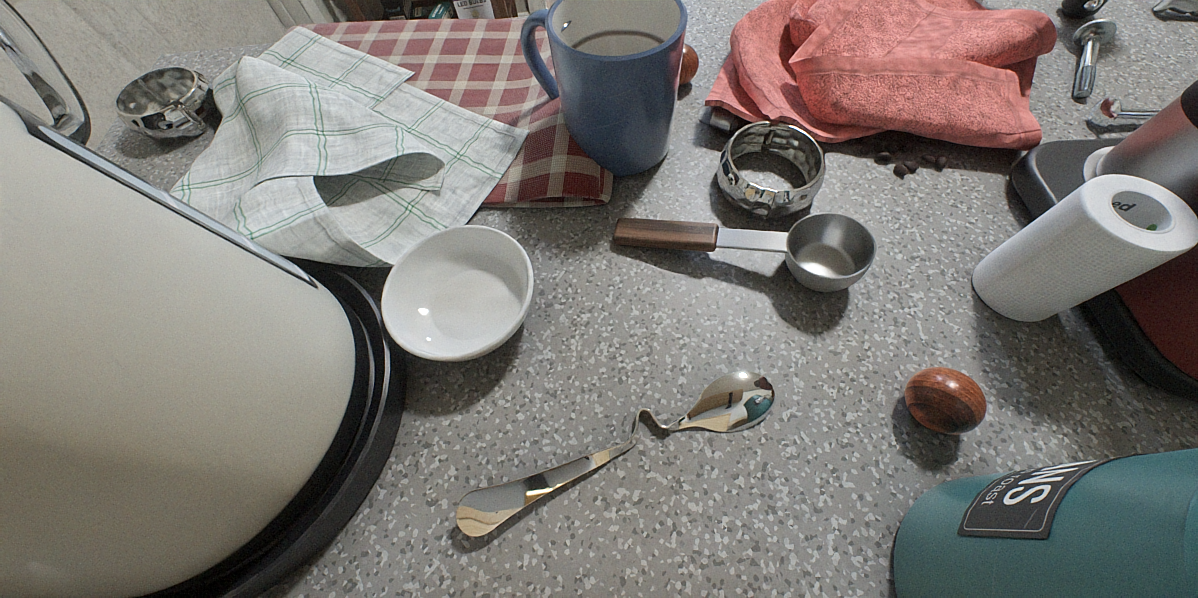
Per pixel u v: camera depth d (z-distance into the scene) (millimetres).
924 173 302
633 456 220
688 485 212
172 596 186
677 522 205
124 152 351
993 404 224
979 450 214
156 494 139
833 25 323
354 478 202
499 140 321
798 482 211
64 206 117
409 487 218
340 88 367
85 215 121
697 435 223
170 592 180
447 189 307
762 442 220
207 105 353
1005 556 136
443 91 362
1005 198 288
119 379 123
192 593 185
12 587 128
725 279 268
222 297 155
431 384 243
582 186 292
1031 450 213
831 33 323
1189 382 207
